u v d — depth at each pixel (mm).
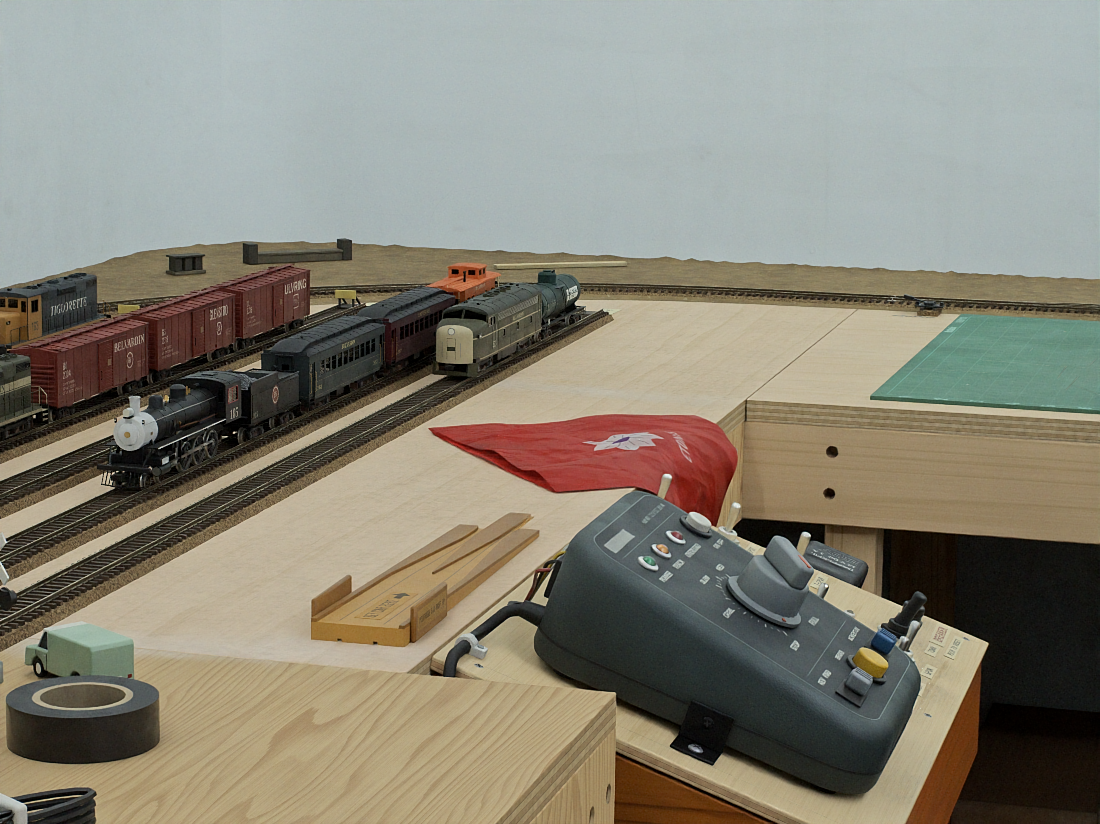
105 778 1058
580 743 1131
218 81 2758
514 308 2023
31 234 2477
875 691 1283
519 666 1273
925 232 2640
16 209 2445
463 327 1936
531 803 1061
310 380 1783
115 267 2606
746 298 2436
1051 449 1882
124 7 2641
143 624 1291
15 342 1979
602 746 1169
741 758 1258
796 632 1301
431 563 1402
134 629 1281
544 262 2694
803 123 2655
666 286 2478
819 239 2670
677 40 2676
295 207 2804
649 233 2716
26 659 1202
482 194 2757
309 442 1750
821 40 2637
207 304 1972
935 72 2612
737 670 1243
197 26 2735
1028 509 1893
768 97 2660
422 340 2005
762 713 1243
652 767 1228
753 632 1269
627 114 2702
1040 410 1906
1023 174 2605
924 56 2612
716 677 1246
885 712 1265
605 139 2712
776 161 2669
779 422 1931
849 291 2511
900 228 2646
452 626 1296
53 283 2058
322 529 1499
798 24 2640
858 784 1245
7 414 1688
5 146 2417
